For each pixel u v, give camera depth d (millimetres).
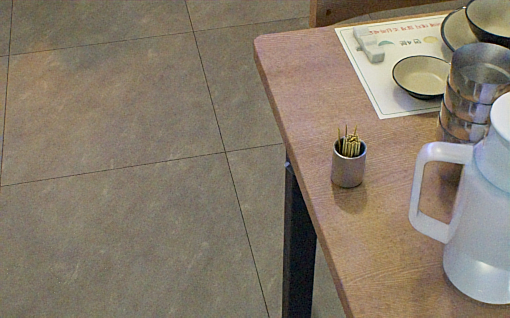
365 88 937
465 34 1009
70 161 1905
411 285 709
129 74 2181
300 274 1299
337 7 1132
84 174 1869
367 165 833
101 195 1813
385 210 781
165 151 1928
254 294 1585
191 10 2438
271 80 953
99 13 2434
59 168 1887
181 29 2355
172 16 2413
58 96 2108
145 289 1600
